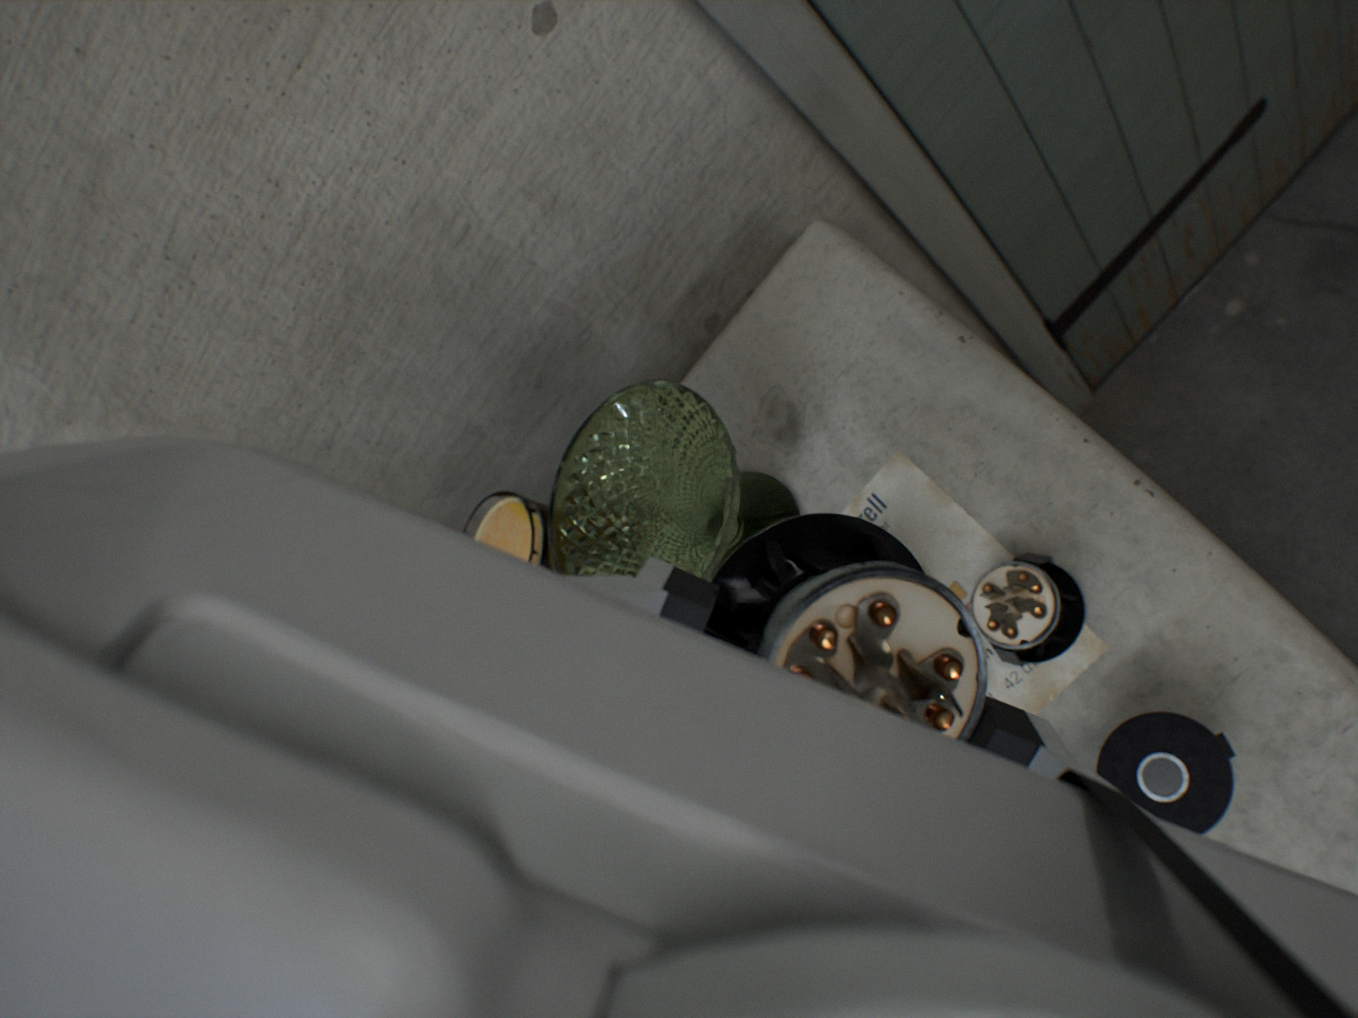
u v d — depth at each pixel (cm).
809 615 13.3
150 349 47.8
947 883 6.8
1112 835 8.7
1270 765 31.9
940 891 6.6
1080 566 38.8
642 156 56.2
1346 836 29.4
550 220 56.3
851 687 12.3
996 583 38.1
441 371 60.7
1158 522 36.9
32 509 6.0
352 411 59.1
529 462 72.2
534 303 60.6
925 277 81.4
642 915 5.5
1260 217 109.4
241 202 44.8
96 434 49.6
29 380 44.8
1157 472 113.6
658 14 49.2
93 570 6.1
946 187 73.3
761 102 57.5
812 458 50.1
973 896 6.7
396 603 7.8
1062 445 40.5
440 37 44.0
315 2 39.5
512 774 6.4
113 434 50.2
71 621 5.5
